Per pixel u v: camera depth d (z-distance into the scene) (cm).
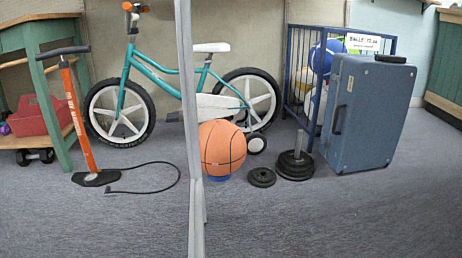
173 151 119.9
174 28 124.7
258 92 147.7
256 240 70.0
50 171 101.8
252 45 133.8
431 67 156.4
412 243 60.0
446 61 135.2
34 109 106.6
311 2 124.4
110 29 120.0
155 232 73.0
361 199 82.7
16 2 101.1
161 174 102.4
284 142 125.8
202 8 121.4
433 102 153.9
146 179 99.0
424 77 160.1
